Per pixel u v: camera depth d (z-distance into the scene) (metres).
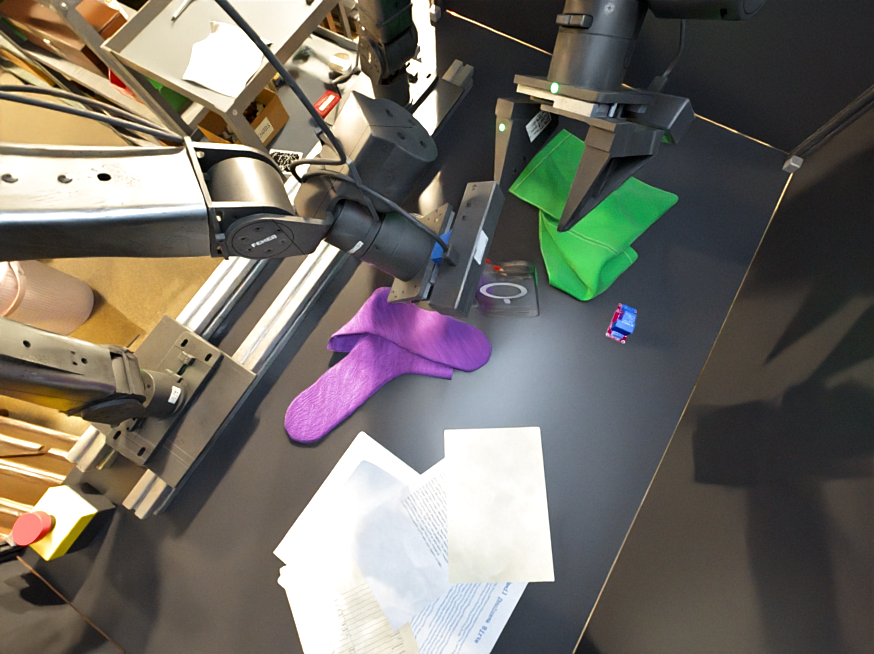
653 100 0.292
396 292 0.380
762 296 0.520
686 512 0.426
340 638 0.489
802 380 0.375
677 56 0.320
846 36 0.490
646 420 0.544
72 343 0.357
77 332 1.555
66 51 1.192
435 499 0.527
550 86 0.294
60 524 0.488
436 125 0.634
